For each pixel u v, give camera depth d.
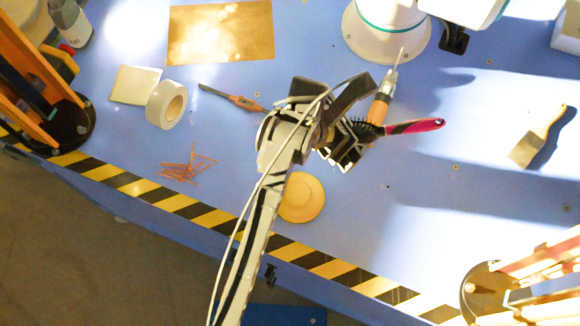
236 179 1.154
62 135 1.187
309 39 1.305
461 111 1.215
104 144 1.194
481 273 1.046
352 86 0.762
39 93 1.097
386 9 1.119
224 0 1.360
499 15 1.006
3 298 1.852
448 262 1.072
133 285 1.864
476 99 1.228
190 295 1.847
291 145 0.688
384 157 1.170
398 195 1.133
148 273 1.881
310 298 1.652
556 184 1.138
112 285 1.865
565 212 1.112
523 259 0.928
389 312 1.205
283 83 1.253
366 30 1.216
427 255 1.078
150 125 1.212
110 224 1.958
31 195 2.010
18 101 1.063
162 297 1.845
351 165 0.849
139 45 1.305
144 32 1.321
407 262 1.073
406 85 1.246
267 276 1.287
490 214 1.112
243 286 0.670
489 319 0.936
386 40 1.212
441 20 1.306
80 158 1.180
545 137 1.169
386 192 1.136
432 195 1.132
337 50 1.290
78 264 1.898
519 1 1.344
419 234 1.097
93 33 1.304
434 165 1.160
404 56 1.256
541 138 1.165
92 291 1.857
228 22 1.329
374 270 1.067
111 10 1.352
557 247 0.813
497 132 1.191
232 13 1.340
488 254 1.077
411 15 1.130
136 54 1.294
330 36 1.308
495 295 1.028
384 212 1.117
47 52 1.102
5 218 1.974
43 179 2.037
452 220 1.108
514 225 1.102
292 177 1.139
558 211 1.113
